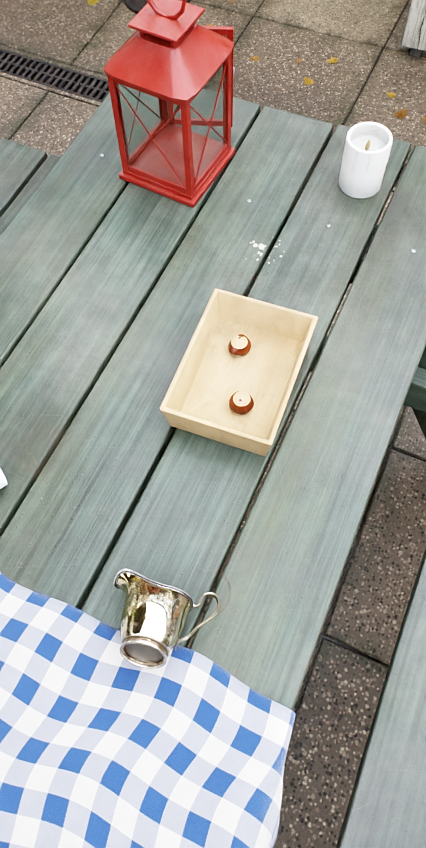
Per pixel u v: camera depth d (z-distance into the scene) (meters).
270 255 1.178
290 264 1.168
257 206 1.233
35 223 1.231
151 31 1.036
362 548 1.689
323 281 1.148
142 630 0.810
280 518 0.953
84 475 0.994
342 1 2.733
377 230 1.197
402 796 1.055
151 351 1.093
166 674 0.861
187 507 0.966
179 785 0.803
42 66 2.629
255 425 1.016
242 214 1.226
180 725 0.833
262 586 0.909
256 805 0.788
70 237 1.213
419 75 2.511
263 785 0.797
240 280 1.155
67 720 0.841
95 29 2.706
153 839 0.781
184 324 1.116
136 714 0.841
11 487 0.989
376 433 1.010
